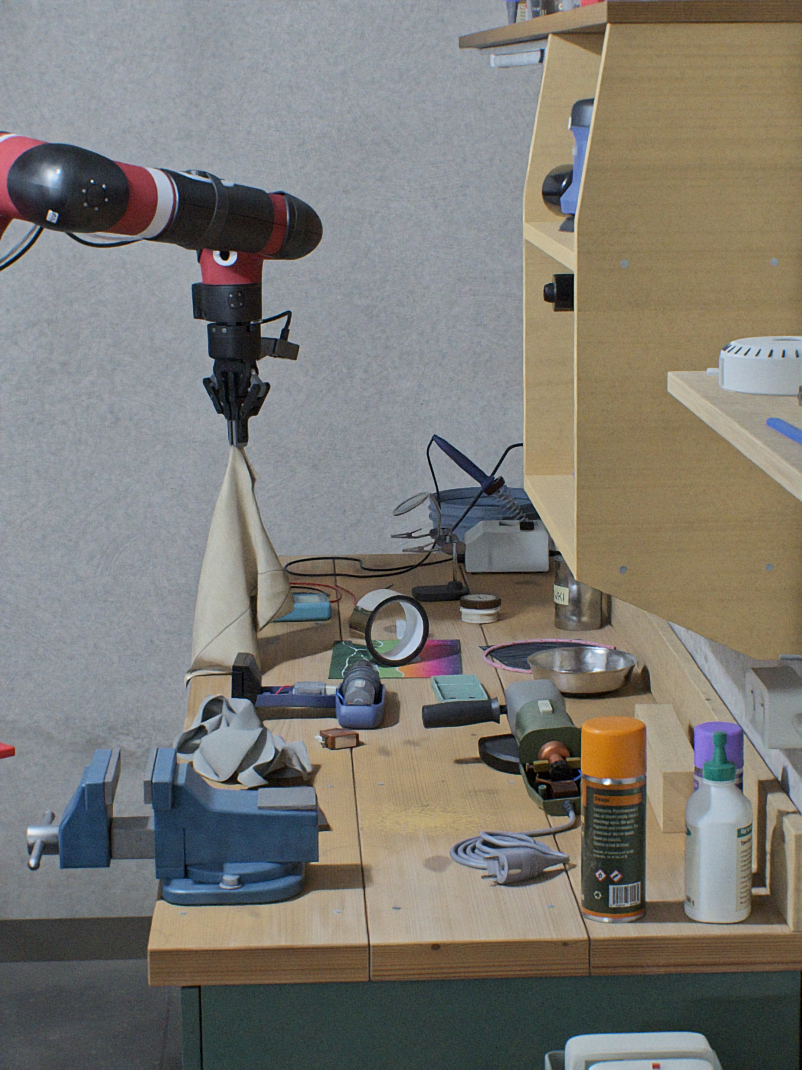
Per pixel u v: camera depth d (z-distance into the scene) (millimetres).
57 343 4740
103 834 2549
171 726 4884
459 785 2945
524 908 2507
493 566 4185
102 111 4666
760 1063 2464
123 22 4639
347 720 3193
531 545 4178
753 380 1996
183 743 3052
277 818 2552
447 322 4766
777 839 2495
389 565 4275
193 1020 2433
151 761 2584
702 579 2373
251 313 3455
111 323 4738
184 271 4726
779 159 2305
